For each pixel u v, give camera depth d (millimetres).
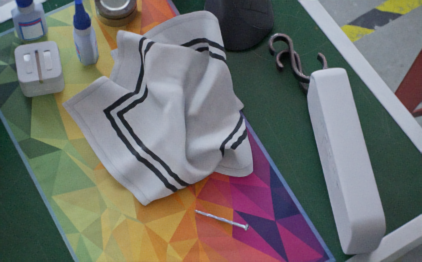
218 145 1149
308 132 1192
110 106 1191
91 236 1131
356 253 1108
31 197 1152
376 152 1181
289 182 1163
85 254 1122
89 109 1196
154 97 1178
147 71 1187
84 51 1192
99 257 1121
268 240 1132
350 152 1093
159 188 1143
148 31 1239
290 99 1211
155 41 1235
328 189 1150
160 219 1141
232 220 1141
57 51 1190
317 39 1248
